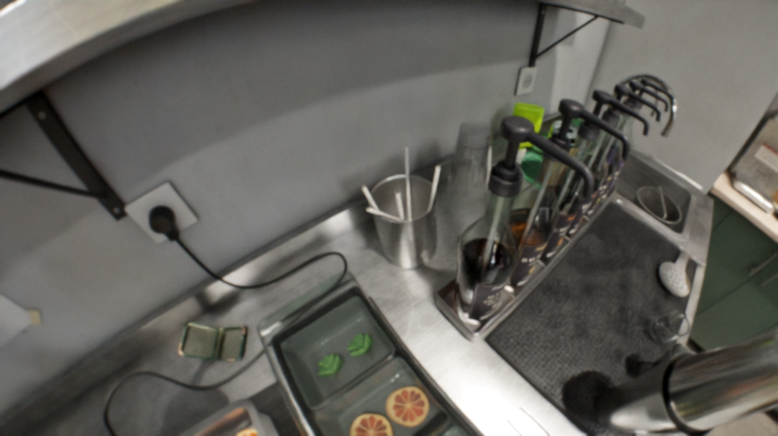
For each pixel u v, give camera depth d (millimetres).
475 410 309
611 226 583
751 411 103
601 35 815
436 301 413
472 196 627
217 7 133
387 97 422
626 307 430
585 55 822
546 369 349
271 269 412
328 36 288
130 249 203
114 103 130
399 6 328
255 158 311
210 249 315
